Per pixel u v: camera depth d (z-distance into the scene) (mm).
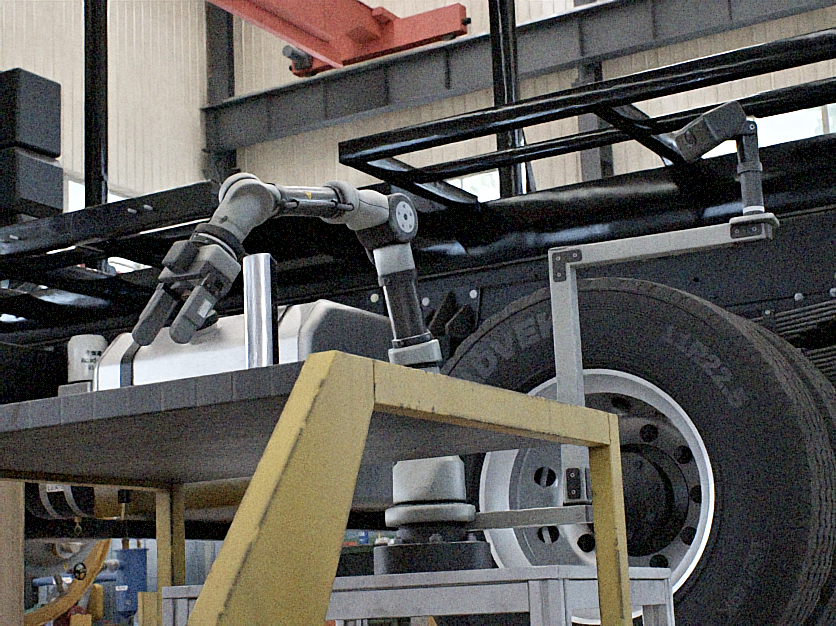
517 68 5586
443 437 1681
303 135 27323
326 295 4843
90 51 6669
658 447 3634
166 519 2078
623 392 3479
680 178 4126
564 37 24175
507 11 5580
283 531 1157
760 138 22917
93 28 6681
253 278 1456
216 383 1346
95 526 5749
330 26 24368
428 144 3878
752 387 3241
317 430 1218
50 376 5283
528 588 1781
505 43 5556
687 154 2069
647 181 4313
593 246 2128
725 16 22780
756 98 3768
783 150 4117
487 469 3575
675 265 4230
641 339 3390
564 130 24566
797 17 22783
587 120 23712
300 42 23894
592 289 3478
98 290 5231
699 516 3555
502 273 4514
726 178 4190
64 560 11211
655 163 23636
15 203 7286
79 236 4455
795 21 22774
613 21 23758
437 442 1729
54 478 1886
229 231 1871
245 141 27165
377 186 4568
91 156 6568
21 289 6035
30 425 1457
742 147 2057
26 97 7438
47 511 5006
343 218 2063
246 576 1108
